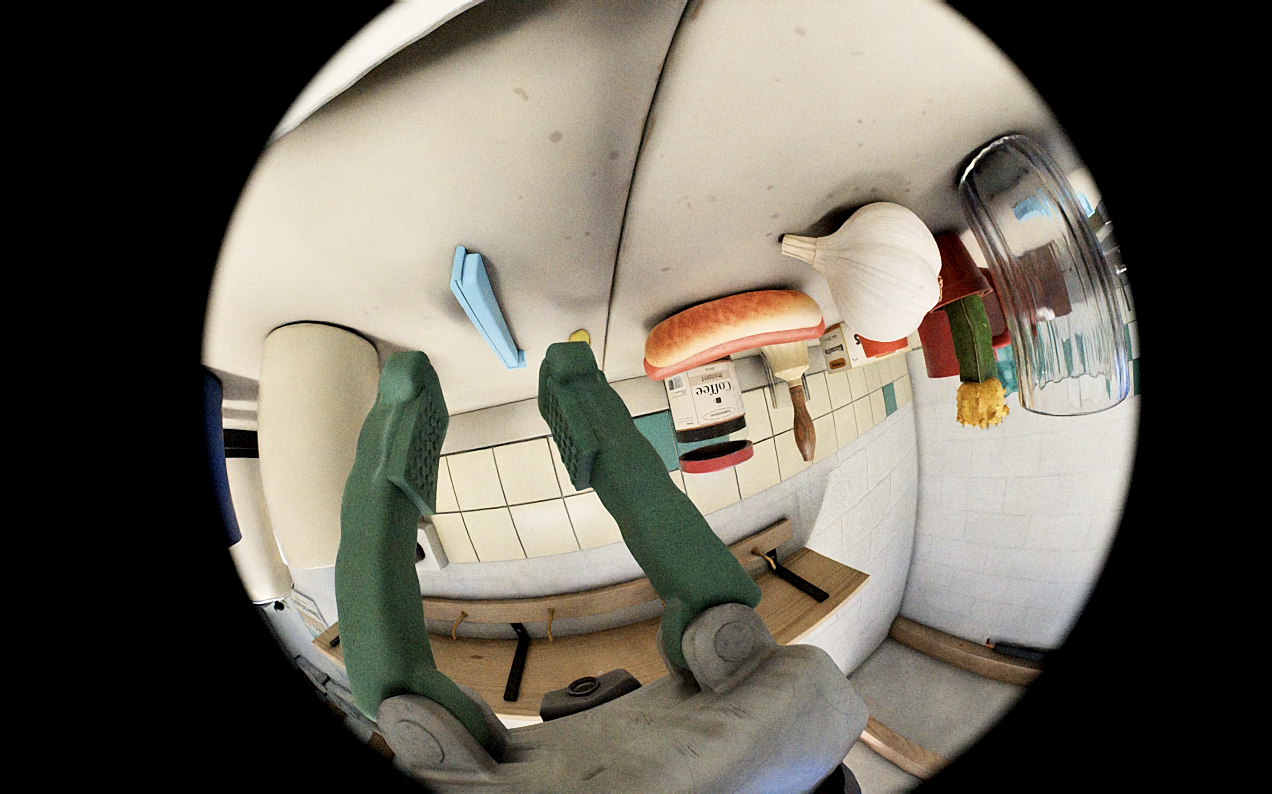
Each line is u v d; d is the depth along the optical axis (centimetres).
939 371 13.7
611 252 8.7
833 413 53.7
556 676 19.8
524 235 6.2
